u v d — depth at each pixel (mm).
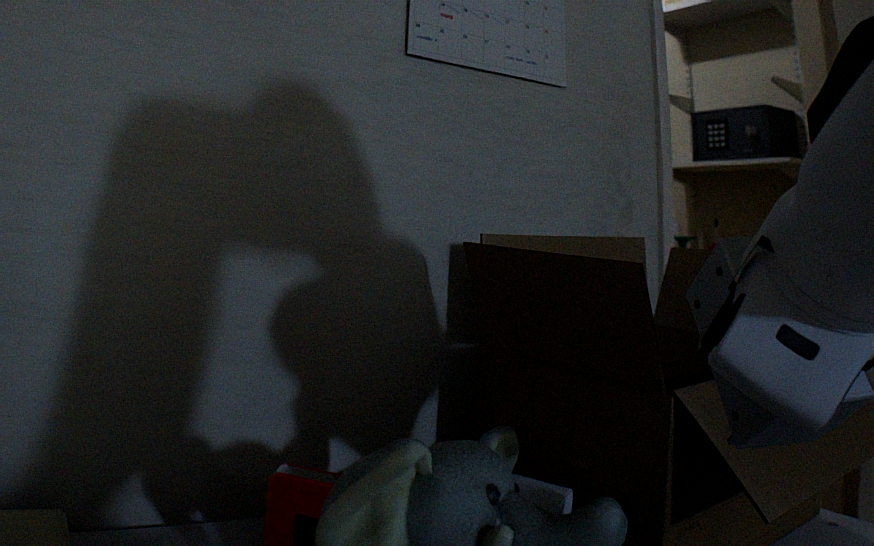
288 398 640
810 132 311
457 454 350
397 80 798
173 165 648
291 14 752
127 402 570
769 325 279
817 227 259
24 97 599
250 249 663
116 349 579
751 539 483
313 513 494
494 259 650
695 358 741
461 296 766
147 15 674
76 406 549
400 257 741
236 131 688
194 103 674
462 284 770
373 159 756
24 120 594
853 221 238
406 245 748
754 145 2023
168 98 663
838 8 1461
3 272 552
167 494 562
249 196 677
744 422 325
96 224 600
